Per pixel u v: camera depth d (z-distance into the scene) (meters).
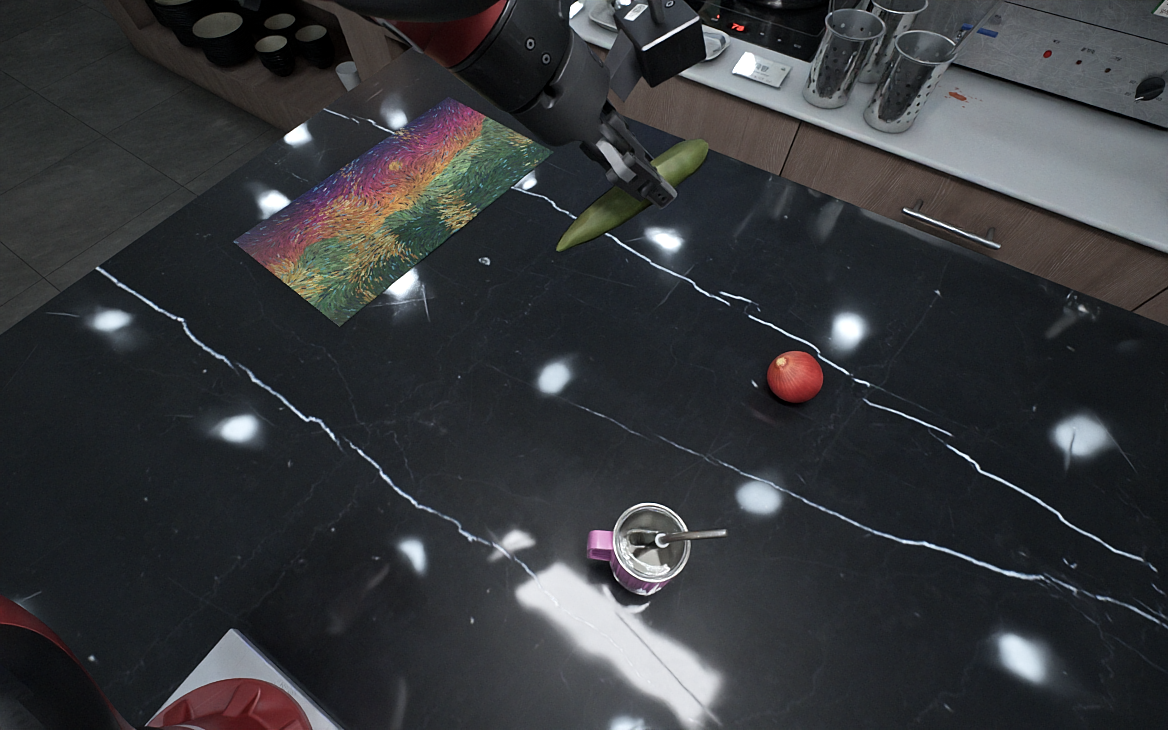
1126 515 0.666
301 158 1.033
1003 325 0.813
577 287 0.862
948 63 0.835
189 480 0.706
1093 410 0.739
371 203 0.965
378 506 0.685
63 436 0.741
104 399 0.770
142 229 2.104
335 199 0.971
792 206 0.948
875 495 0.683
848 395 0.756
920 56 0.905
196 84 2.595
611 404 0.754
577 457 0.715
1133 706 0.565
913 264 0.876
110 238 2.081
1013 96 0.997
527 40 0.345
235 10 2.495
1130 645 0.593
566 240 0.505
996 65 0.994
